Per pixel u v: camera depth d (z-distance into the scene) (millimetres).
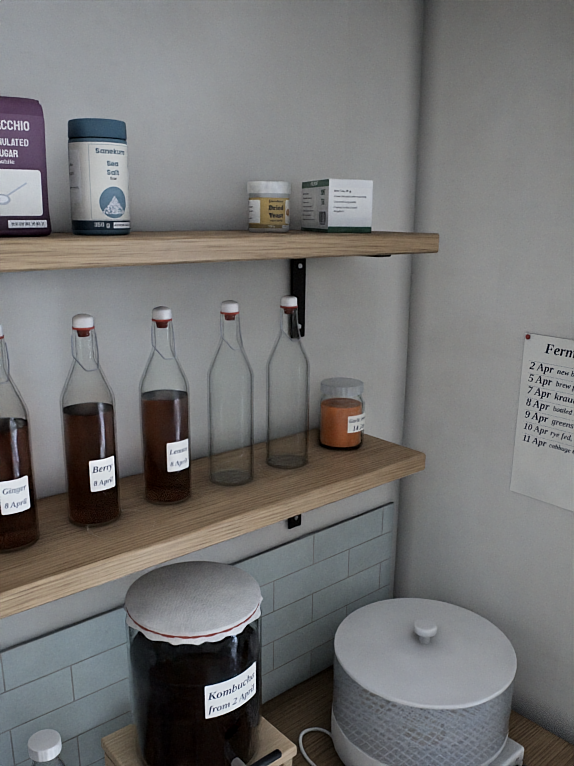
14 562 775
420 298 1378
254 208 964
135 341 1009
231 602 924
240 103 1048
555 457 1200
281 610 1314
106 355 983
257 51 1049
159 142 973
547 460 1213
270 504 943
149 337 1023
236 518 904
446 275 1322
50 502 938
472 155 1238
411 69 1276
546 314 1176
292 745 1007
